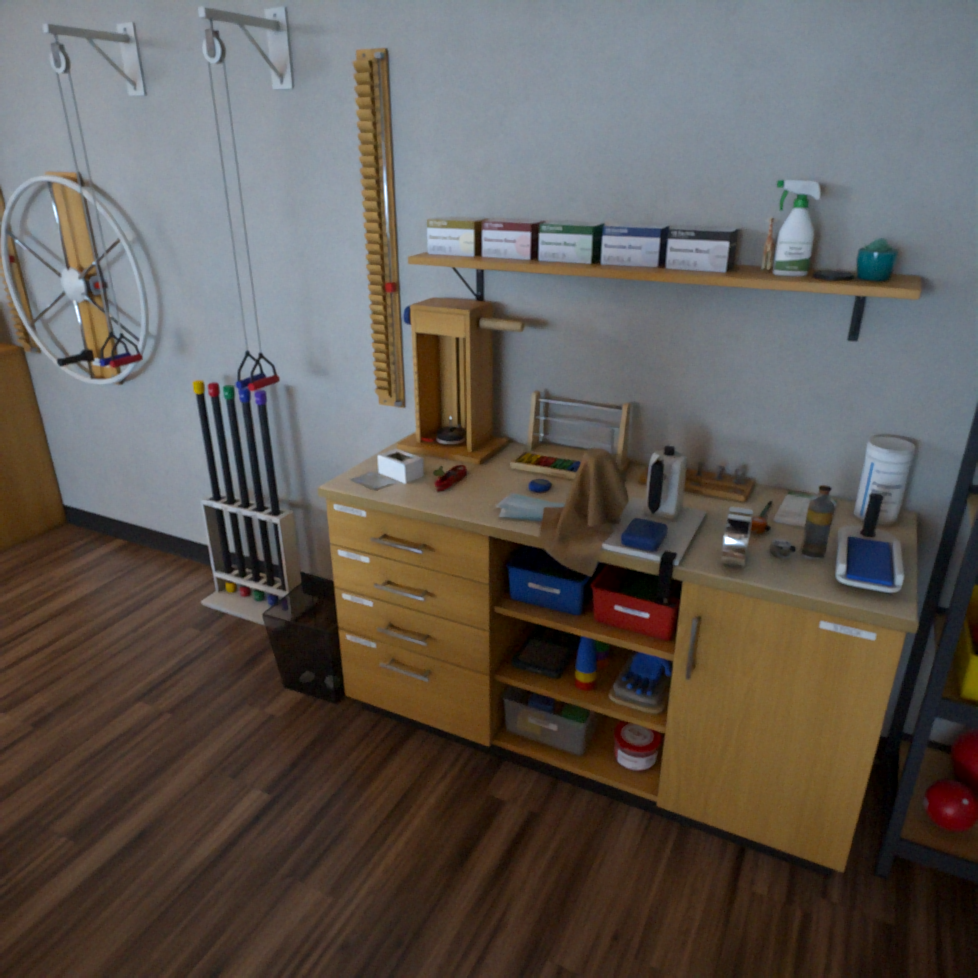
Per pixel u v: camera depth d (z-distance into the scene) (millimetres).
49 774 2324
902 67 1704
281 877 1993
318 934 1849
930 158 1741
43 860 2045
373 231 2443
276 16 2332
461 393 2443
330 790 2261
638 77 1951
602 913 1895
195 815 2179
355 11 2223
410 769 2335
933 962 1778
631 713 2049
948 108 1694
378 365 2609
